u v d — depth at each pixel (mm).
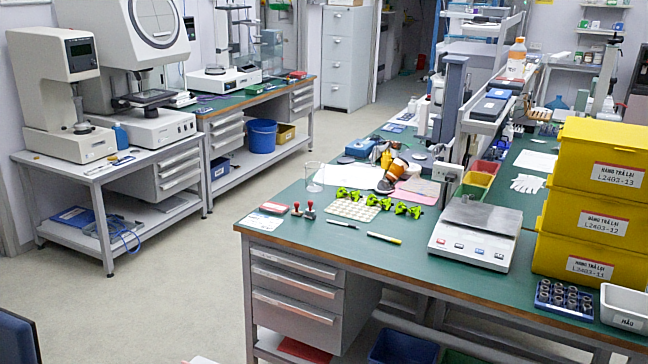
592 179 1481
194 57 4216
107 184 3344
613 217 1491
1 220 2995
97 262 3084
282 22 7076
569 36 5487
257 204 3897
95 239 3012
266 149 4449
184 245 3298
